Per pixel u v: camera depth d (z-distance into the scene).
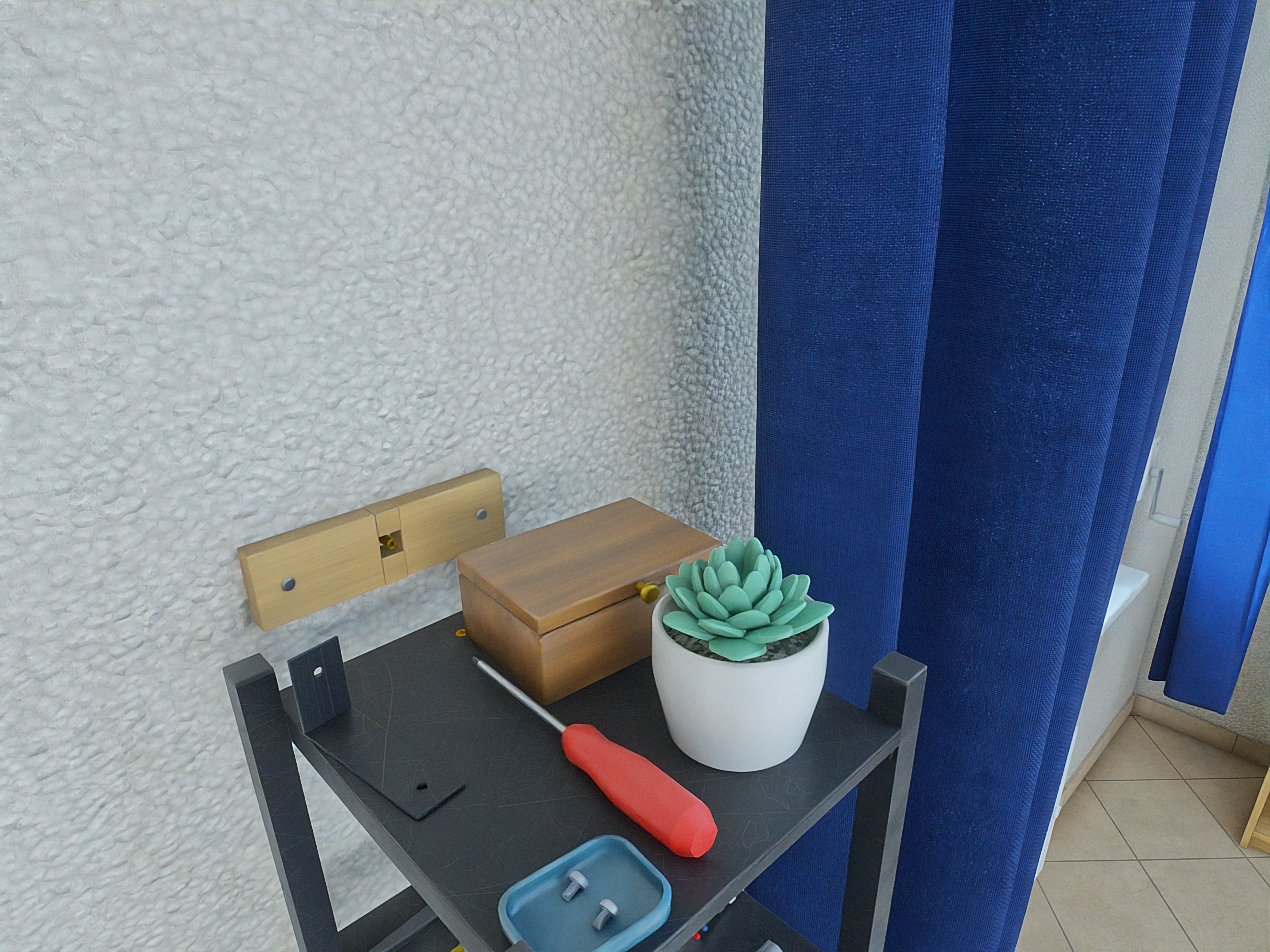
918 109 0.426
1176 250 0.473
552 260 0.586
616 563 0.459
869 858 0.449
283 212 0.450
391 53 0.467
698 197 0.671
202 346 0.439
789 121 0.470
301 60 0.434
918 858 0.639
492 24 0.505
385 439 0.532
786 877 0.671
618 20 0.569
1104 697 2.428
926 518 0.551
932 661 0.578
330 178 0.462
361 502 0.532
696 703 0.362
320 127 0.451
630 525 0.504
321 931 0.484
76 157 0.377
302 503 0.504
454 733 0.410
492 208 0.541
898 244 0.455
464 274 0.540
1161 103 0.389
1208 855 2.210
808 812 0.357
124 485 0.431
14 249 0.370
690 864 0.333
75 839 0.460
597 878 0.322
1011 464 0.489
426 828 0.352
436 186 0.509
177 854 0.507
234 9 0.406
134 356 0.418
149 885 0.499
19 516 0.400
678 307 0.690
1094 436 0.458
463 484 0.565
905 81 0.424
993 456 0.496
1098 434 0.457
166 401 0.434
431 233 0.515
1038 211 0.437
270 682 0.418
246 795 0.530
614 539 0.487
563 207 0.580
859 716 0.416
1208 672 1.835
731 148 0.682
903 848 0.652
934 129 0.425
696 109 0.643
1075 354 0.447
